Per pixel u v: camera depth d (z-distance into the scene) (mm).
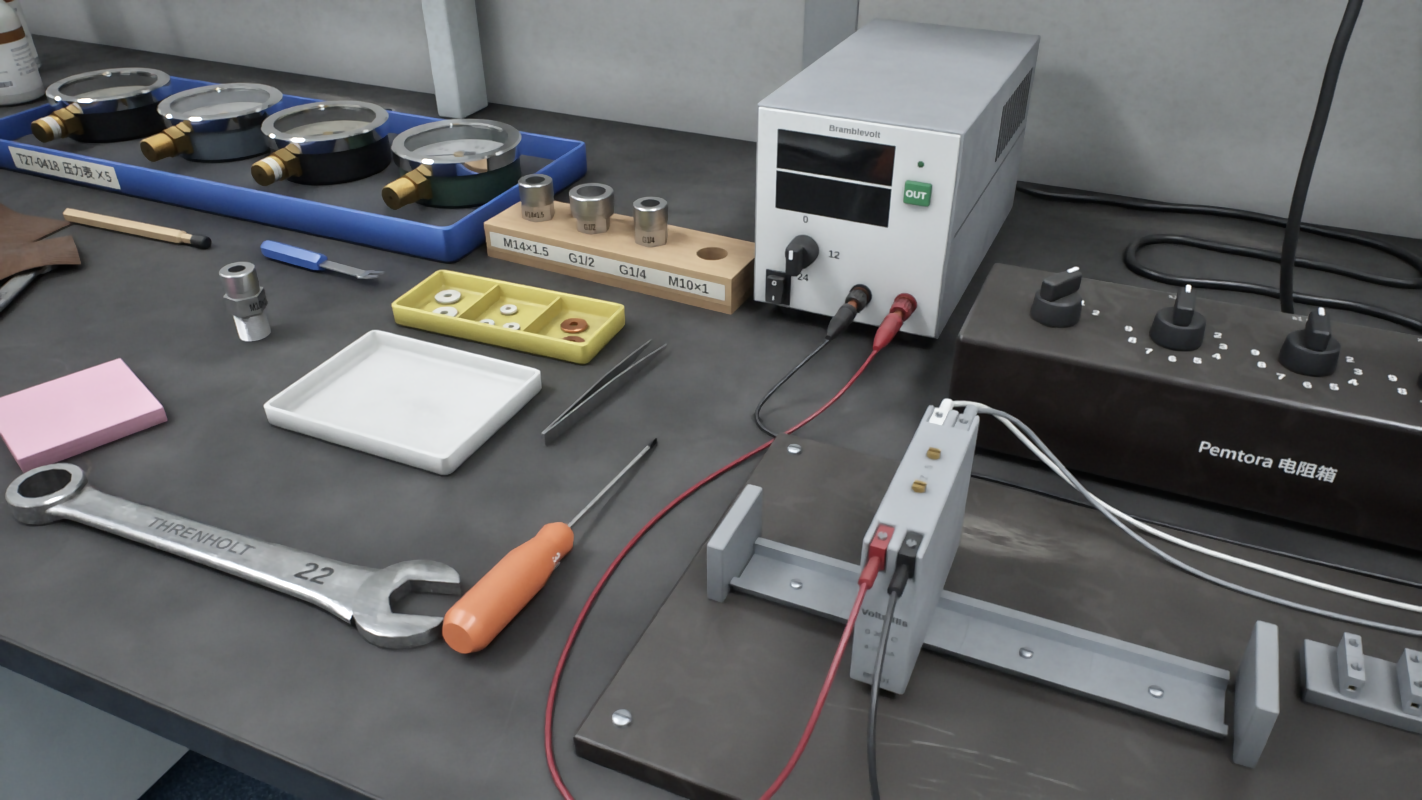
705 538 530
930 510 400
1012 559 499
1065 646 451
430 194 848
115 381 635
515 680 452
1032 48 755
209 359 677
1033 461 584
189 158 945
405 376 654
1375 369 524
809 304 698
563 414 607
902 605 394
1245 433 516
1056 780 396
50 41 1332
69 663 460
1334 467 506
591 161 978
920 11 903
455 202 852
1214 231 844
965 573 491
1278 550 518
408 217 844
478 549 523
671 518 543
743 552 486
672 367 669
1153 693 427
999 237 835
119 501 539
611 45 1039
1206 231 844
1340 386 510
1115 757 404
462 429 605
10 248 802
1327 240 829
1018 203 893
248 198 845
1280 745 409
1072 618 466
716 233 842
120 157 957
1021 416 561
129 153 966
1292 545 525
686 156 989
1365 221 846
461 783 408
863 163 631
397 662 461
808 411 626
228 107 996
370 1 1129
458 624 447
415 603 491
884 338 623
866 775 397
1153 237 821
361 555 519
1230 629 461
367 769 414
